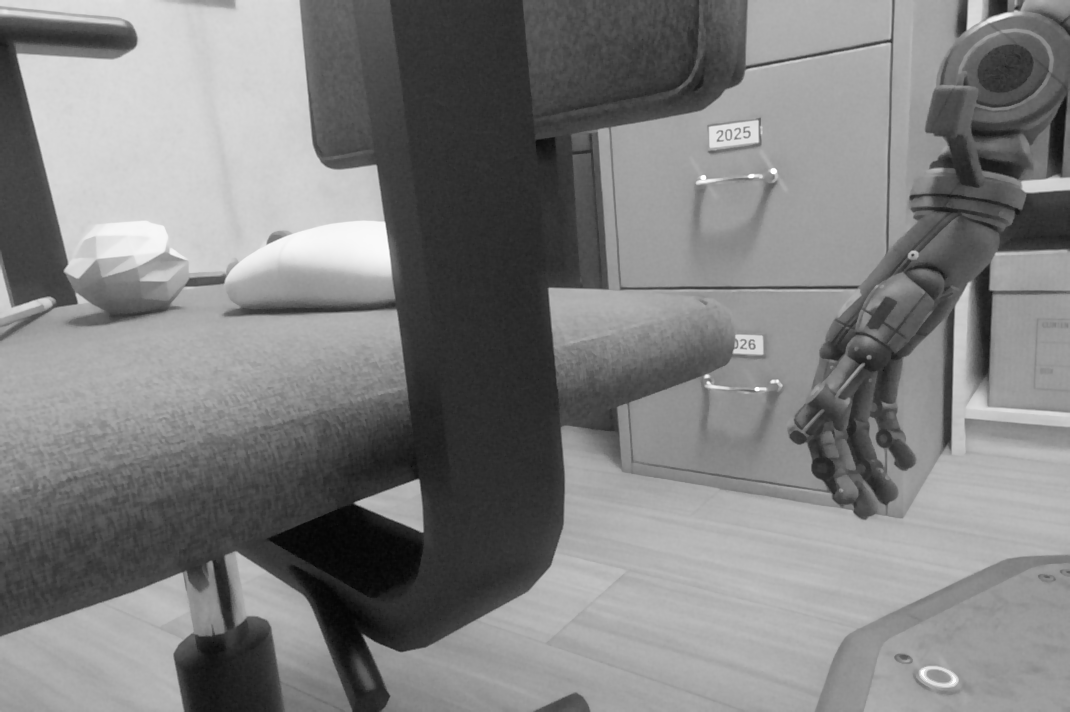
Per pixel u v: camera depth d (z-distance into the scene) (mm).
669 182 1223
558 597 995
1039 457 1309
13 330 407
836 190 1084
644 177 1246
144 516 203
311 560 288
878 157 1046
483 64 196
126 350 269
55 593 193
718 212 1188
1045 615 438
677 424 1316
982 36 486
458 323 198
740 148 1147
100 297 393
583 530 1182
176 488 208
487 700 809
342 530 313
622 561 1075
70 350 295
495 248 204
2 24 567
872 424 1129
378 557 284
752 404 1228
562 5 429
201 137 1527
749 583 991
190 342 274
